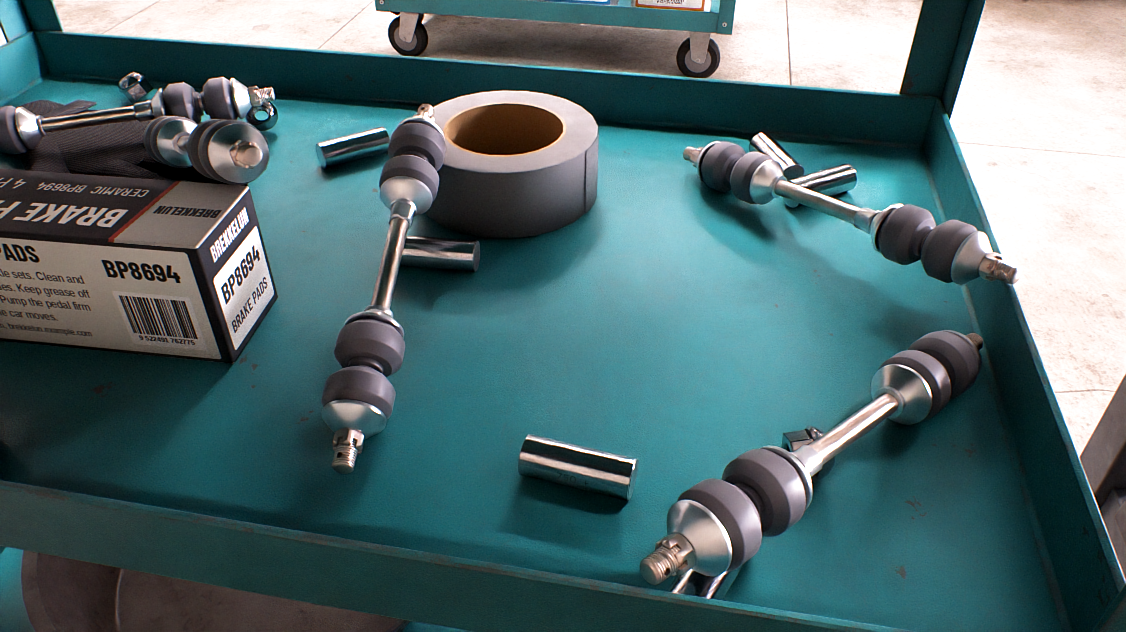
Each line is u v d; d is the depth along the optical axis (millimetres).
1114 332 1221
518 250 532
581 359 450
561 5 1840
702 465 392
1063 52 2089
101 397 426
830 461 371
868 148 643
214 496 376
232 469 389
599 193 588
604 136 657
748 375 441
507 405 423
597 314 481
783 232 549
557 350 456
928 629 326
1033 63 2030
